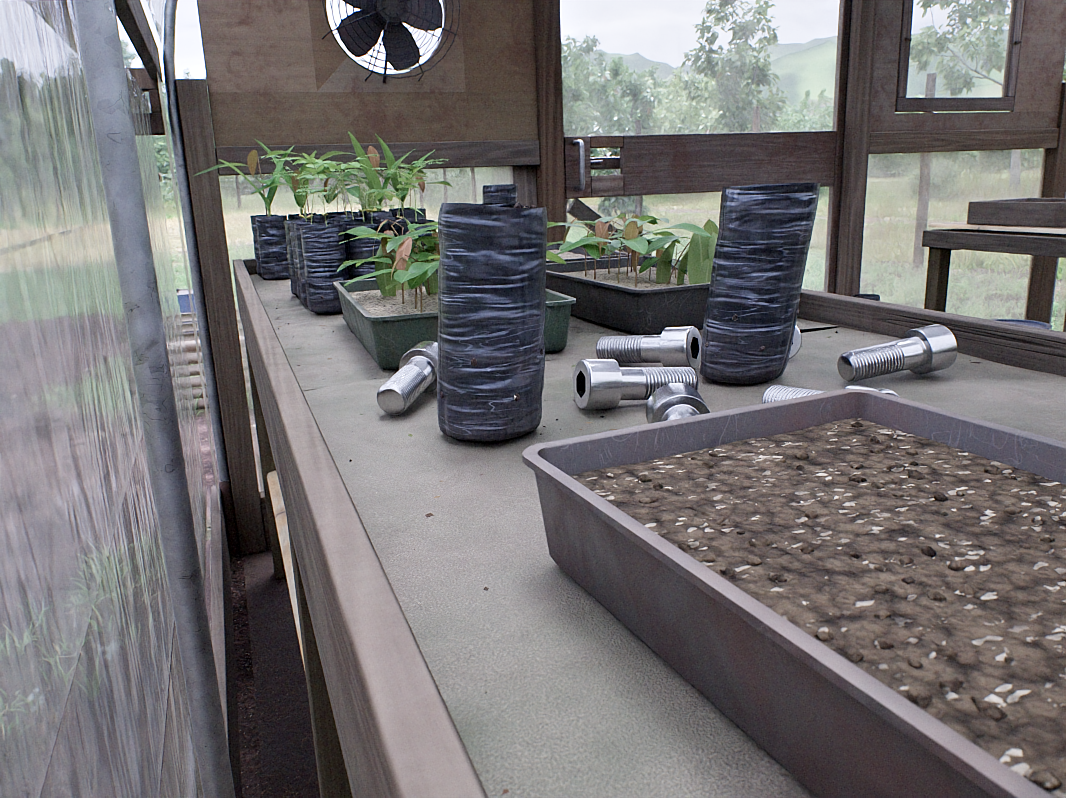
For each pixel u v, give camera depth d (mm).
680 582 313
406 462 625
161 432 664
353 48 2143
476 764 295
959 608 292
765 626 260
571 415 723
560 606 400
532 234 616
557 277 1229
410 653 299
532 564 448
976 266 8093
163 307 4885
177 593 699
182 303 4891
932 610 292
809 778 266
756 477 425
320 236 1299
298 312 1385
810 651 244
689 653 321
